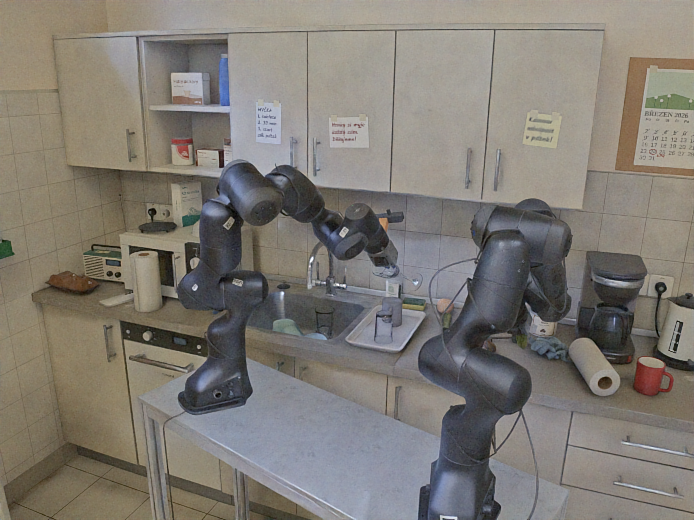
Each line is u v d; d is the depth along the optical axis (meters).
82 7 2.523
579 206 1.813
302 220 1.588
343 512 1.273
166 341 2.295
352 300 2.450
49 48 2.393
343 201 2.468
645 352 2.015
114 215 2.886
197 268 1.581
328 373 2.050
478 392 1.143
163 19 2.558
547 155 1.806
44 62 2.380
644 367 1.713
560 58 1.715
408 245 2.414
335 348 2.017
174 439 2.443
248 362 1.947
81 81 2.398
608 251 2.128
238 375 1.682
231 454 1.486
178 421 1.609
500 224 1.244
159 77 2.373
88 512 2.448
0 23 2.166
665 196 2.005
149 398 1.713
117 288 2.545
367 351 1.999
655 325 2.103
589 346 1.847
